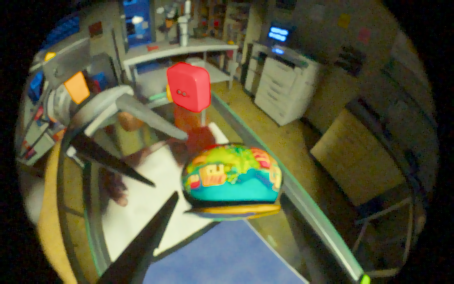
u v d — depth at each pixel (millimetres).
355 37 797
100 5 1058
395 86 630
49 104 82
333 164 1281
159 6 2085
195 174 91
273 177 96
